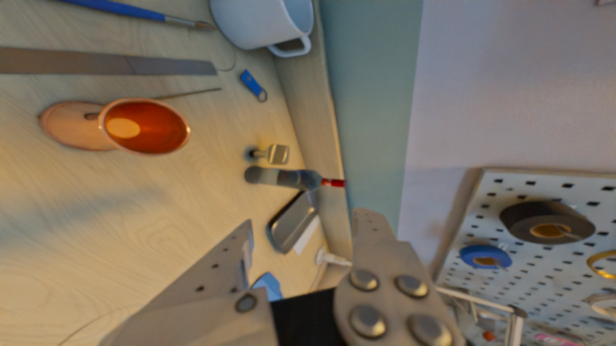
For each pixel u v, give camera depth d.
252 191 0.314
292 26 0.210
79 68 0.139
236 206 0.287
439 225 0.446
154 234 0.195
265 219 0.352
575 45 0.207
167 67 0.188
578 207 0.289
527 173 0.289
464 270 0.483
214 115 0.240
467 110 0.282
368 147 0.385
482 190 0.330
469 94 0.269
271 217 0.368
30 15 0.121
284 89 0.353
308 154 0.435
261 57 0.300
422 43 0.253
